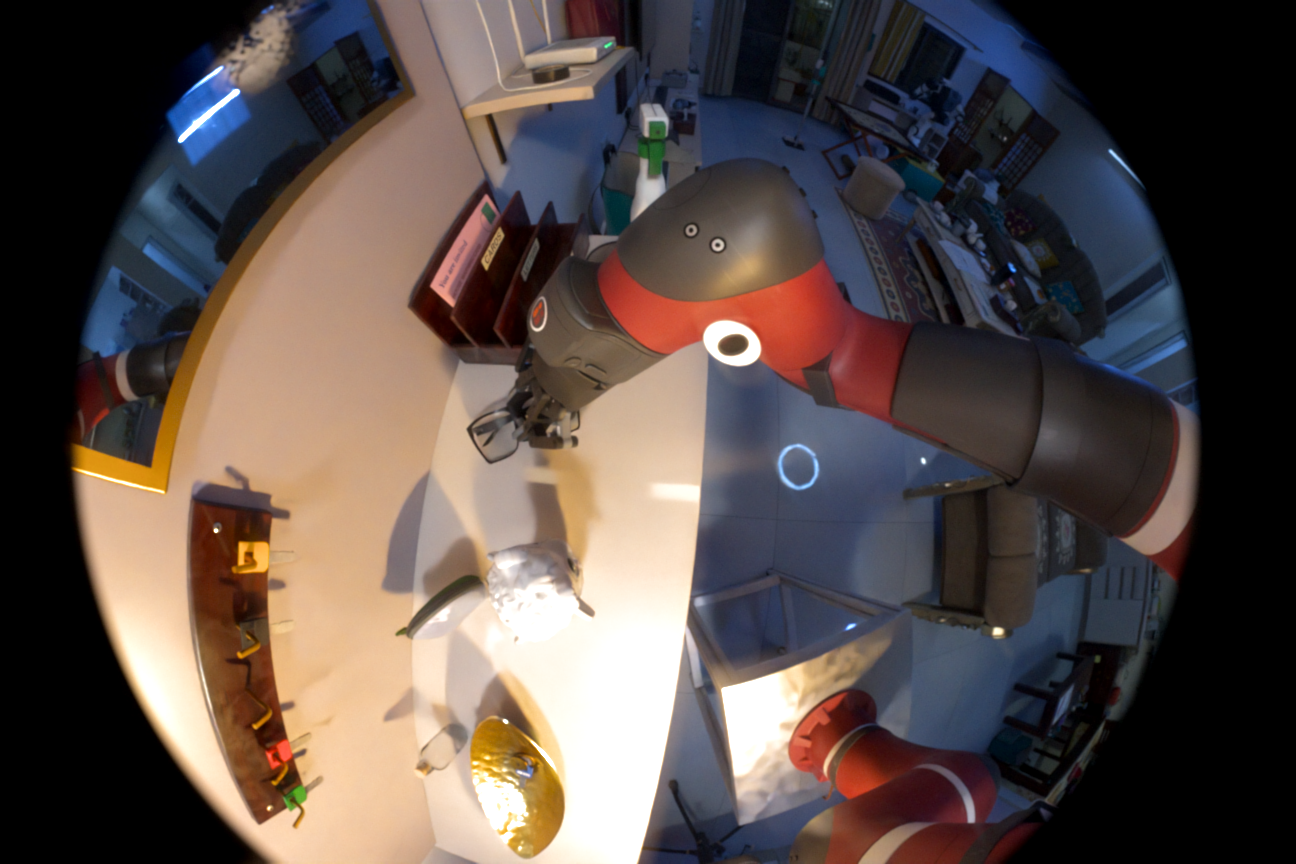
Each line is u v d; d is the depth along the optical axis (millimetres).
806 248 122
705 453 1291
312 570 173
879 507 1206
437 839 181
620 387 394
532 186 528
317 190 121
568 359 195
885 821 77
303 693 121
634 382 396
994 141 1434
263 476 131
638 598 326
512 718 280
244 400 111
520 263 340
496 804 214
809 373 199
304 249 134
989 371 99
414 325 300
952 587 860
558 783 230
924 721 836
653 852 706
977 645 928
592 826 223
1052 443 66
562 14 304
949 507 981
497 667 300
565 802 238
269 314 120
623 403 388
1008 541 564
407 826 148
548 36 283
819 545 1174
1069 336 921
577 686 296
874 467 1258
